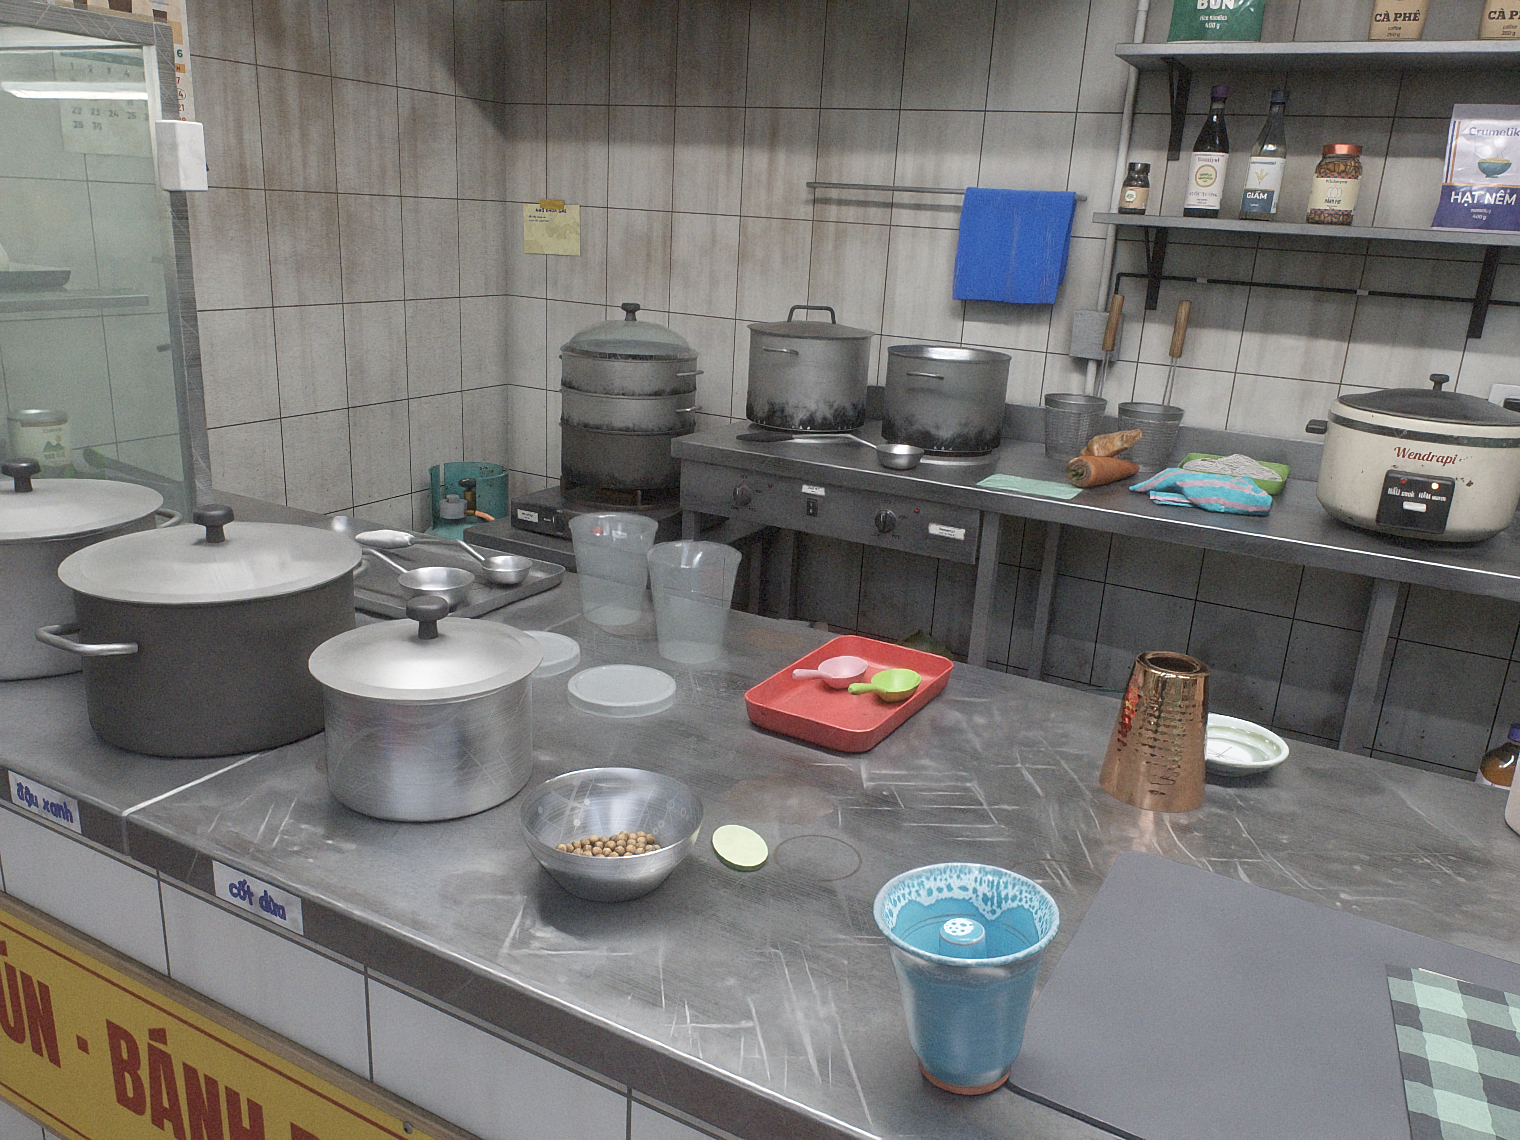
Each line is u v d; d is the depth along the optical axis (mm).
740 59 2800
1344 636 2467
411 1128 738
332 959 751
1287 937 721
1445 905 773
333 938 711
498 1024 657
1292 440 2412
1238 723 990
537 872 751
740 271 2934
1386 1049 626
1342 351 2342
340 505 2909
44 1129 1006
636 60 2931
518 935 686
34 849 899
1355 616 2447
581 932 692
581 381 2695
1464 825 882
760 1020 626
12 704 942
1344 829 866
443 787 793
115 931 871
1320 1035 634
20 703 944
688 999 639
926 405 2347
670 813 780
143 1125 904
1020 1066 597
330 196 2708
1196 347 2470
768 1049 605
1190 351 2477
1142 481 2317
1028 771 928
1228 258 2400
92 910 880
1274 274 2367
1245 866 807
